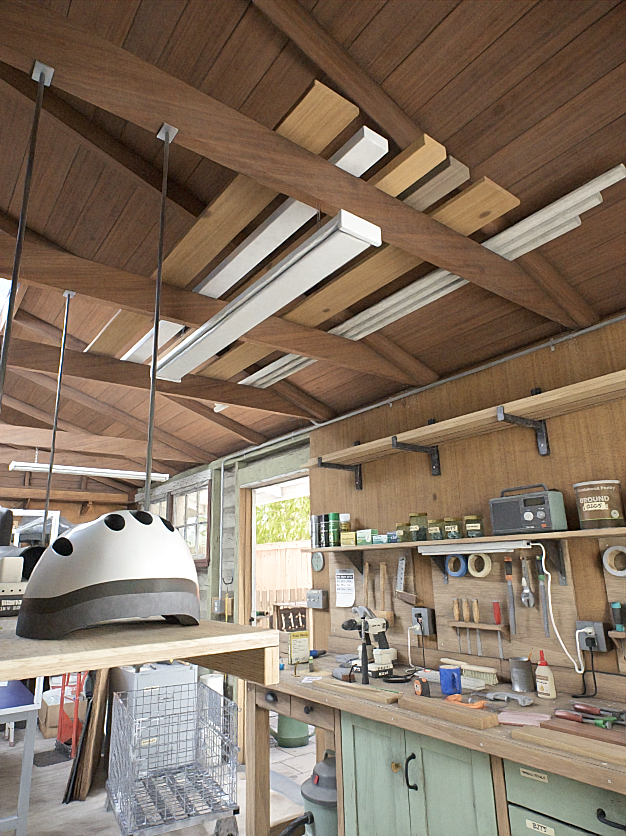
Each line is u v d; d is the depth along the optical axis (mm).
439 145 1465
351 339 2662
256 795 2584
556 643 2133
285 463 3910
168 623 676
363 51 1561
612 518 1855
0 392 858
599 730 1543
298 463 3777
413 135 1690
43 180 2325
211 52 1666
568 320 2176
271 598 7595
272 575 9126
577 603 2100
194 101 1226
